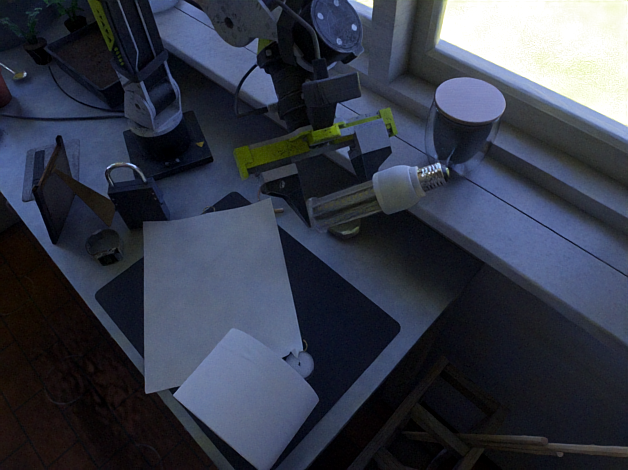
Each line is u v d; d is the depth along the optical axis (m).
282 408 0.451
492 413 0.782
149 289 0.659
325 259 0.686
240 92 0.779
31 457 1.295
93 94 0.939
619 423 0.732
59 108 0.916
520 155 0.627
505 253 0.565
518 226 0.588
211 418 0.428
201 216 0.735
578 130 0.592
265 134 0.852
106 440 1.321
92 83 0.872
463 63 0.667
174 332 0.619
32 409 1.377
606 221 0.585
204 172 0.798
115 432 1.334
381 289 0.654
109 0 0.543
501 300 0.761
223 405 0.435
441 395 1.230
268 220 0.727
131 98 0.696
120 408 1.376
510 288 0.723
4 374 1.444
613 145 0.570
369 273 0.670
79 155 0.832
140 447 1.309
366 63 0.761
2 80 0.900
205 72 0.829
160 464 1.281
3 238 1.769
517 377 0.879
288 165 0.463
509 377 0.902
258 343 0.473
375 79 0.736
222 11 0.442
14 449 1.308
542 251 0.565
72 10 1.013
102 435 1.329
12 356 1.480
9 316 1.567
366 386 0.573
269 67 0.479
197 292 0.655
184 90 0.938
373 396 1.381
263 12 0.413
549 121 0.615
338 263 0.681
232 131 0.859
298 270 0.673
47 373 1.444
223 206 0.748
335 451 1.292
